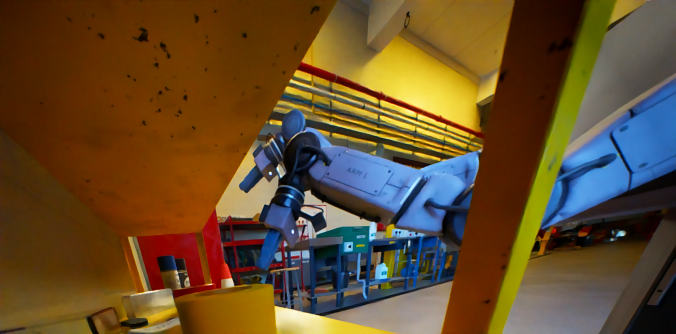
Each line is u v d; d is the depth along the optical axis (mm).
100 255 592
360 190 292
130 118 285
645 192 235
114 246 803
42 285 287
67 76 215
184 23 185
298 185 334
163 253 1494
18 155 303
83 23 174
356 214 329
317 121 3938
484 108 6540
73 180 416
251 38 205
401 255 3741
